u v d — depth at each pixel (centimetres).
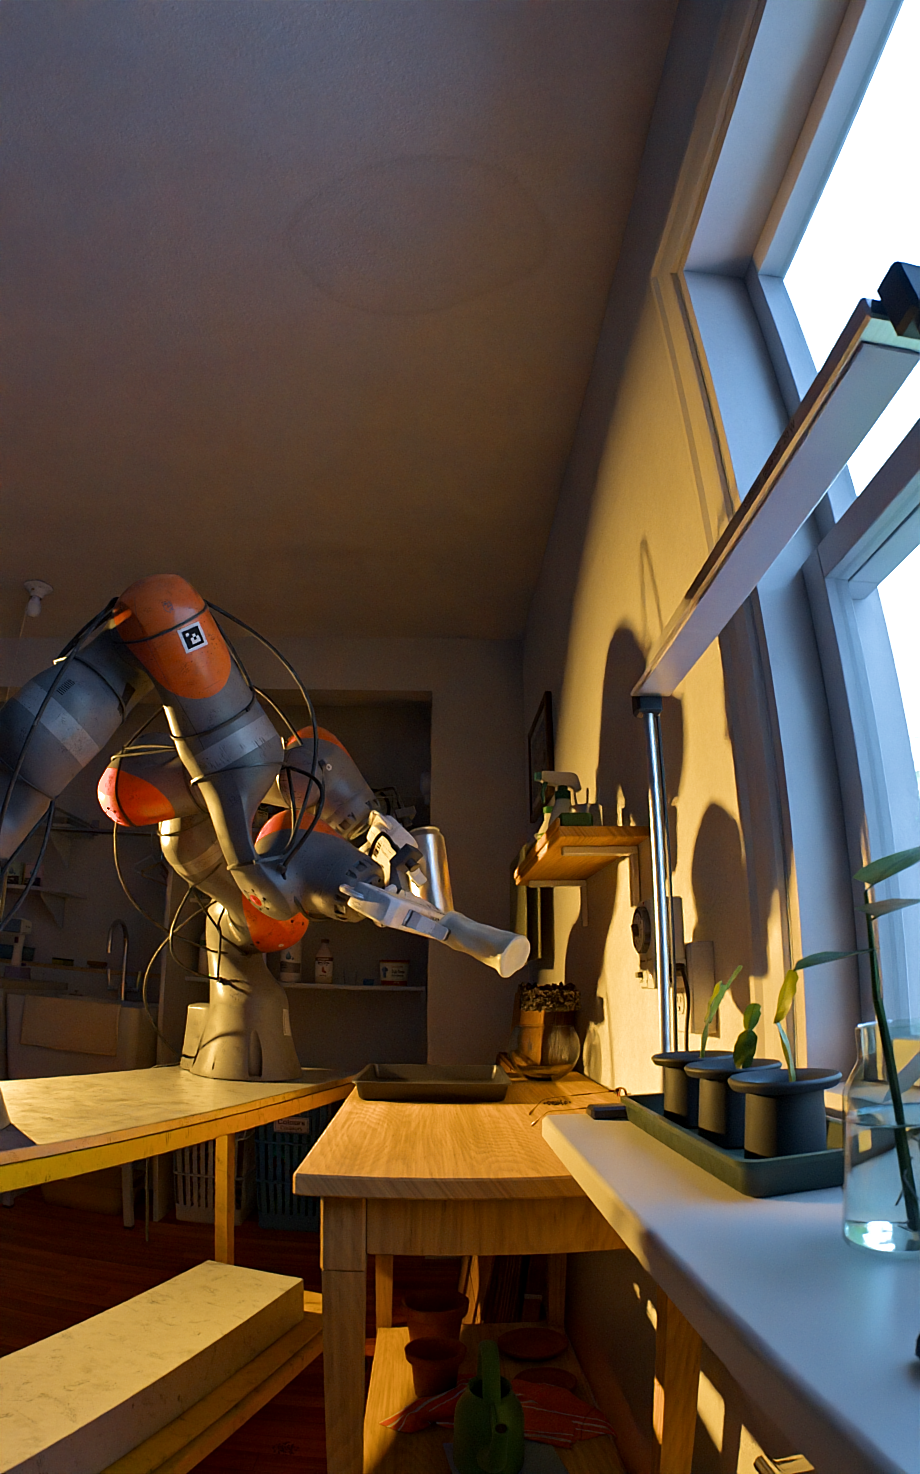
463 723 294.5
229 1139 169.2
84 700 93.1
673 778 110.2
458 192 122.5
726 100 74.2
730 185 84.3
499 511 223.1
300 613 286.6
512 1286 150.4
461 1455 83.9
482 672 301.9
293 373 168.6
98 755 369.9
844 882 69.7
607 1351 117.5
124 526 228.0
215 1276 136.3
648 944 91.8
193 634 96.2
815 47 63.6
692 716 102.3
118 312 146.9
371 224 129.4
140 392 171.8
